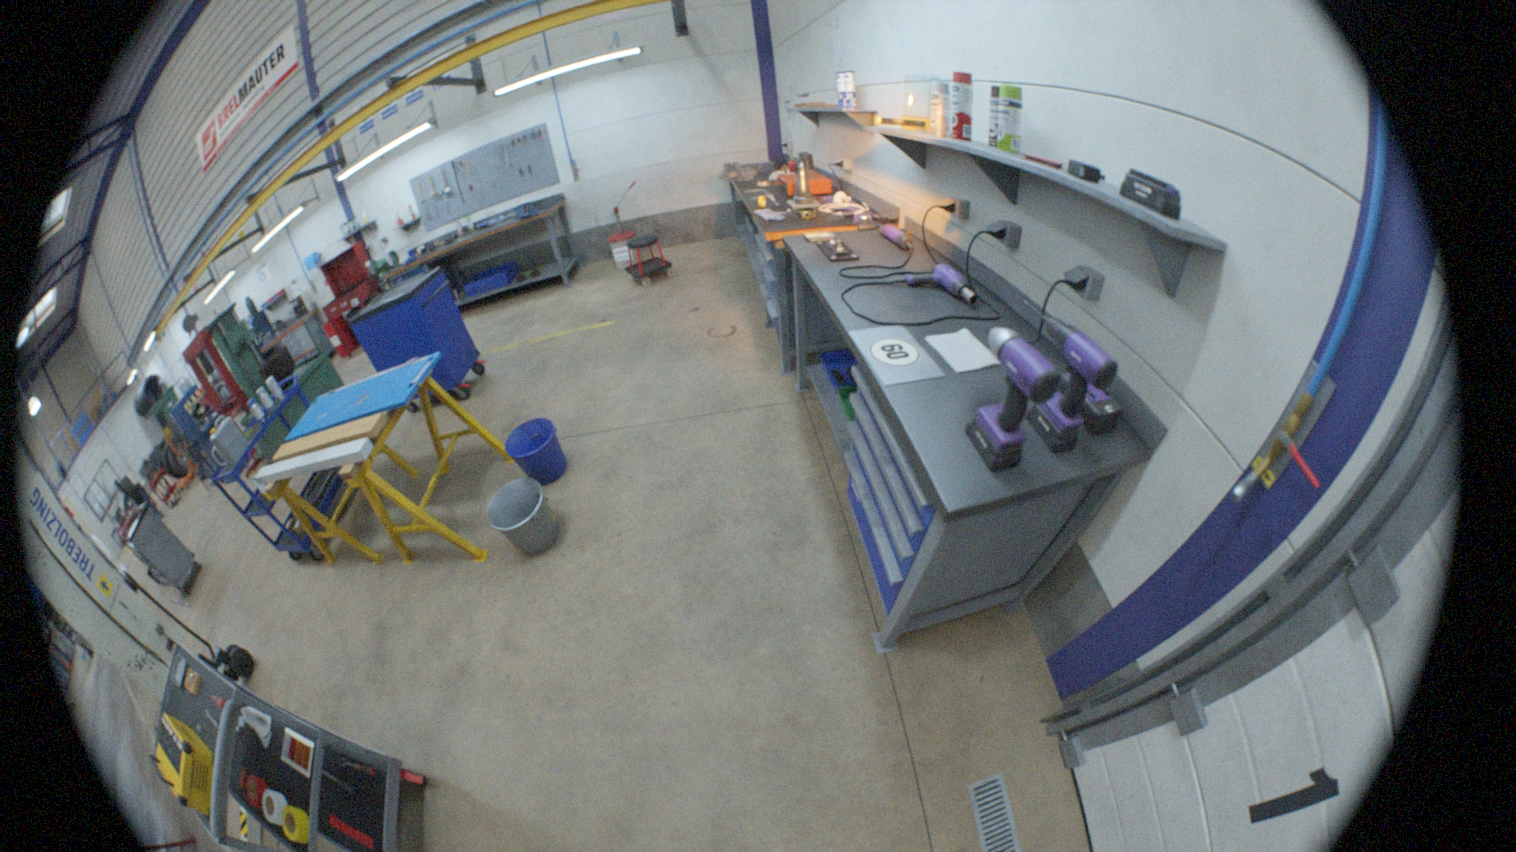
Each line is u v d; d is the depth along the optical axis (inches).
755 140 155.80
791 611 57.68
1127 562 30.42
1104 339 31.82
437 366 100.13
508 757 42.31
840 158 97.34
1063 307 37.27
